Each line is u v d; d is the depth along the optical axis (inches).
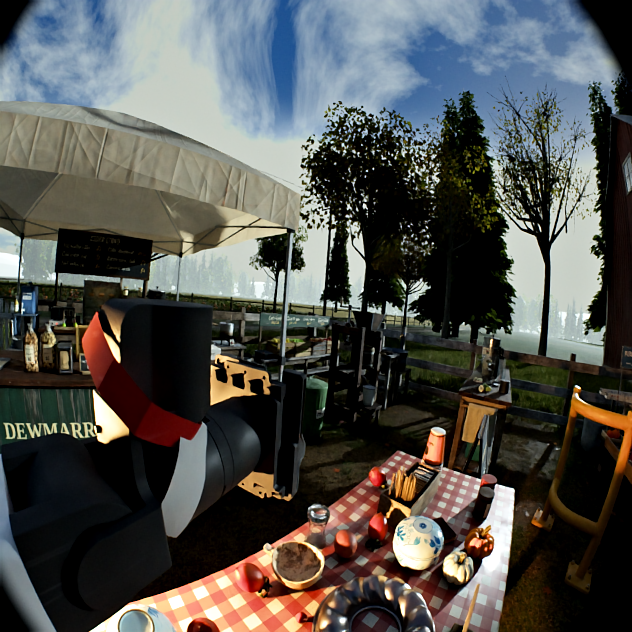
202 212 116.52
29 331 36.56
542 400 154.86
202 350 5.31
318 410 122.96
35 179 61.06
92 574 2.11
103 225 119.67
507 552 16.73
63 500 2.29
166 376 4.63
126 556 2.81
